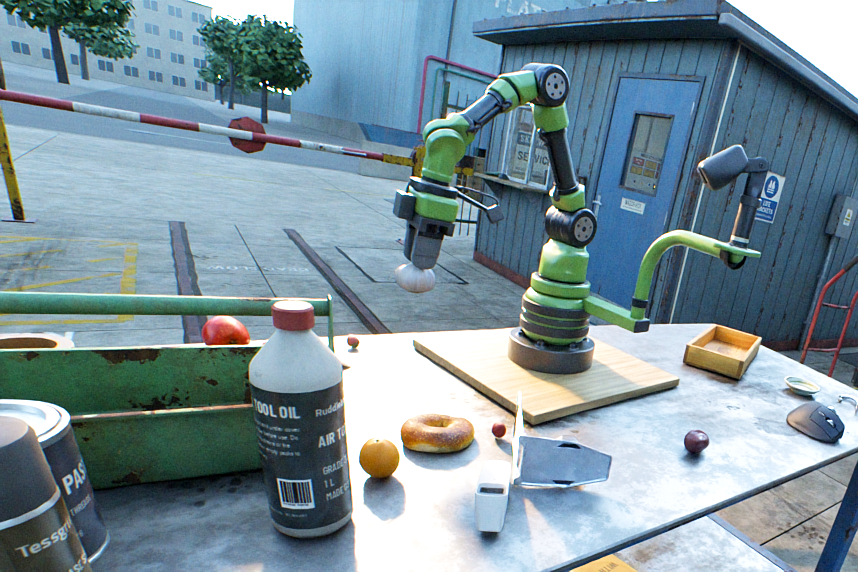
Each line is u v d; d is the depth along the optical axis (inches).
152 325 88.47
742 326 184.37
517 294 185.45
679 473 32.39
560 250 36.80
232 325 26.97
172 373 21.22
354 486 21.84
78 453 13.22
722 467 34.71
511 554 21.57
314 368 16.08
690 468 33.36
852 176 194.92
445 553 20.25
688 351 51.28
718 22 111.59
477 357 37.46
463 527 22.03
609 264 163.31
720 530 70.72
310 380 15.95
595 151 159.93
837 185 190.07
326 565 17.44
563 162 33.33
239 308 19.66
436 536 20.93
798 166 167.92
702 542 67.08
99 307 16.08
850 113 166.47
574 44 159.24
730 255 31.44
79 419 14.83
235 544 16.64
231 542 16.64
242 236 162.15
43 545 9.23
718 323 173.83
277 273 137.16
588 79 157.37
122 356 19.52
